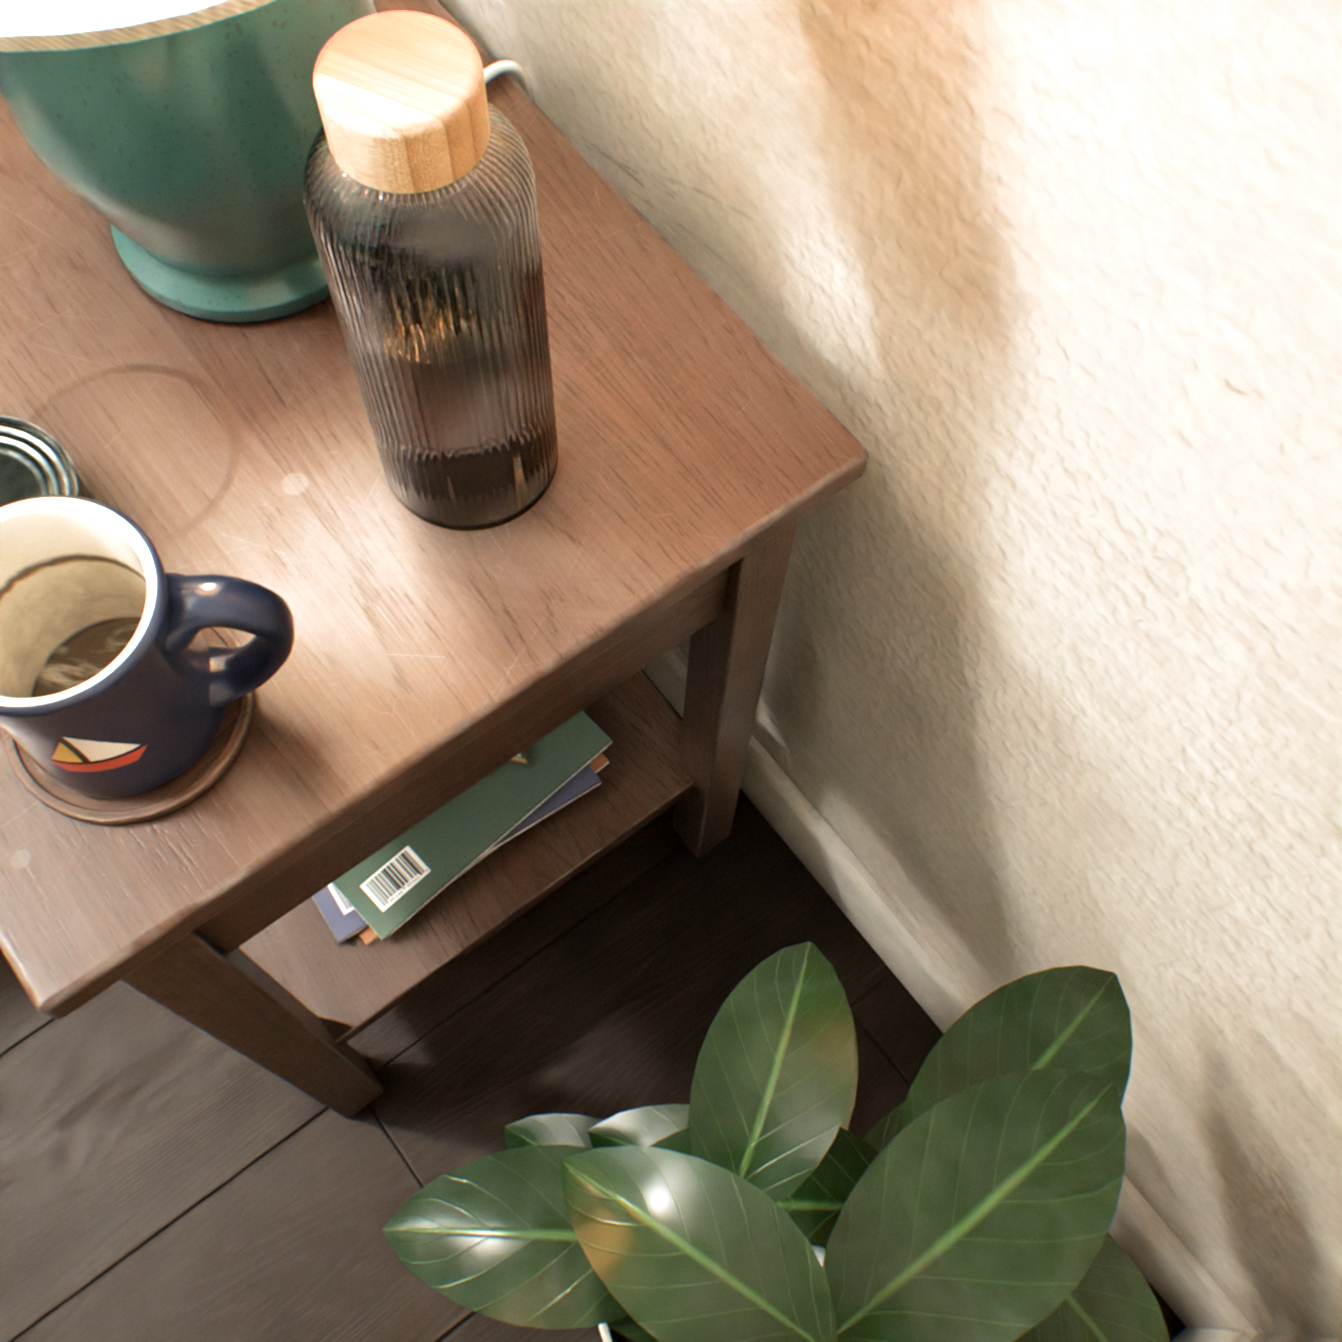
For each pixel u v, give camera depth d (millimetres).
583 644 570
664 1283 393
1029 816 753
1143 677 584
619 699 1006
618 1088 1049
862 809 968
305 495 593
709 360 627
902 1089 1055
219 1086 1042
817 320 637
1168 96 401
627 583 581
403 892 929
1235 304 425
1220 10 371
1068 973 645
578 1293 568
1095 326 483
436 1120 1036
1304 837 555
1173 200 422
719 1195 402
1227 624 518
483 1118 1038
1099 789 671
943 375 578
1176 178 416
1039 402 535
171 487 593
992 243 503
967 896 898
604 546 588
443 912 940
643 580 582
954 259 527
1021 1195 469
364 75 410
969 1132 474
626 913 1103
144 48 484
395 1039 1059
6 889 521
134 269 623
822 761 980
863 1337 458
